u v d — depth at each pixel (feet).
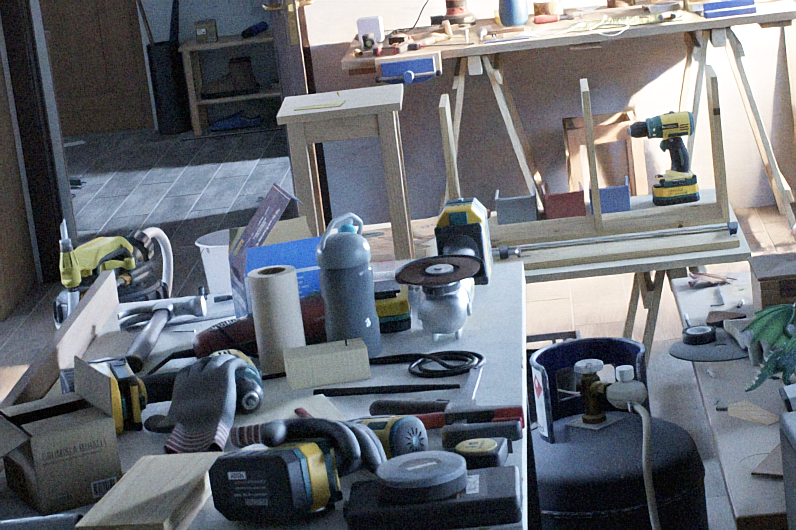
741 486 10.453
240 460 8.179
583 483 12.225
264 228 10.808
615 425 12.613
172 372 9.837
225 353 9.935
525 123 26.826
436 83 26.791
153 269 17.665
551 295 23.926
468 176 27.026
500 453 8.430
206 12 37.813
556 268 17.800
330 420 8.295
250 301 10.715
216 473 8.270
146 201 32.047
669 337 21.766
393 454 8.541
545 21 25.356
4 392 22.786
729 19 24.014
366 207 27.189
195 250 28.377
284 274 10.167
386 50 24.790
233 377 9.482
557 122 26.807
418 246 19.152
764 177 26.818
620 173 26.903
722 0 25.384
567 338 20.342
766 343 12.289
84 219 31.291
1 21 26.908
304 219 11.199
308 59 26.750
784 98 26.592
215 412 9.359
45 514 8.661
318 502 8.163
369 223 27.231
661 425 12.697
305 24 26.655
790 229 25.543
